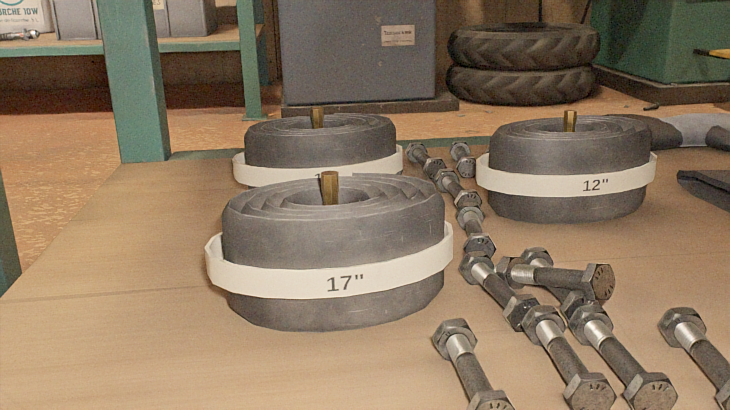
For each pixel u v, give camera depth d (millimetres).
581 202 452
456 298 361
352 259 318
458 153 595
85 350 322
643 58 1912
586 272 319
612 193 455
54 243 451
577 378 261
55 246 446
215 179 580
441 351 301
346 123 518
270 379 294
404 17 1750
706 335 320
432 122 1704
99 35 1836
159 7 1829
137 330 338
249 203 340
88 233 467
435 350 313
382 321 335
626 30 2000
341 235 313
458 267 398
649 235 437
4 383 298
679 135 627
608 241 429
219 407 276
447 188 514
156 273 401
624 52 2019
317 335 328
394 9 1741
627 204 463
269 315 329
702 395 277
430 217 333
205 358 312
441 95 1888
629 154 451
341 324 328
